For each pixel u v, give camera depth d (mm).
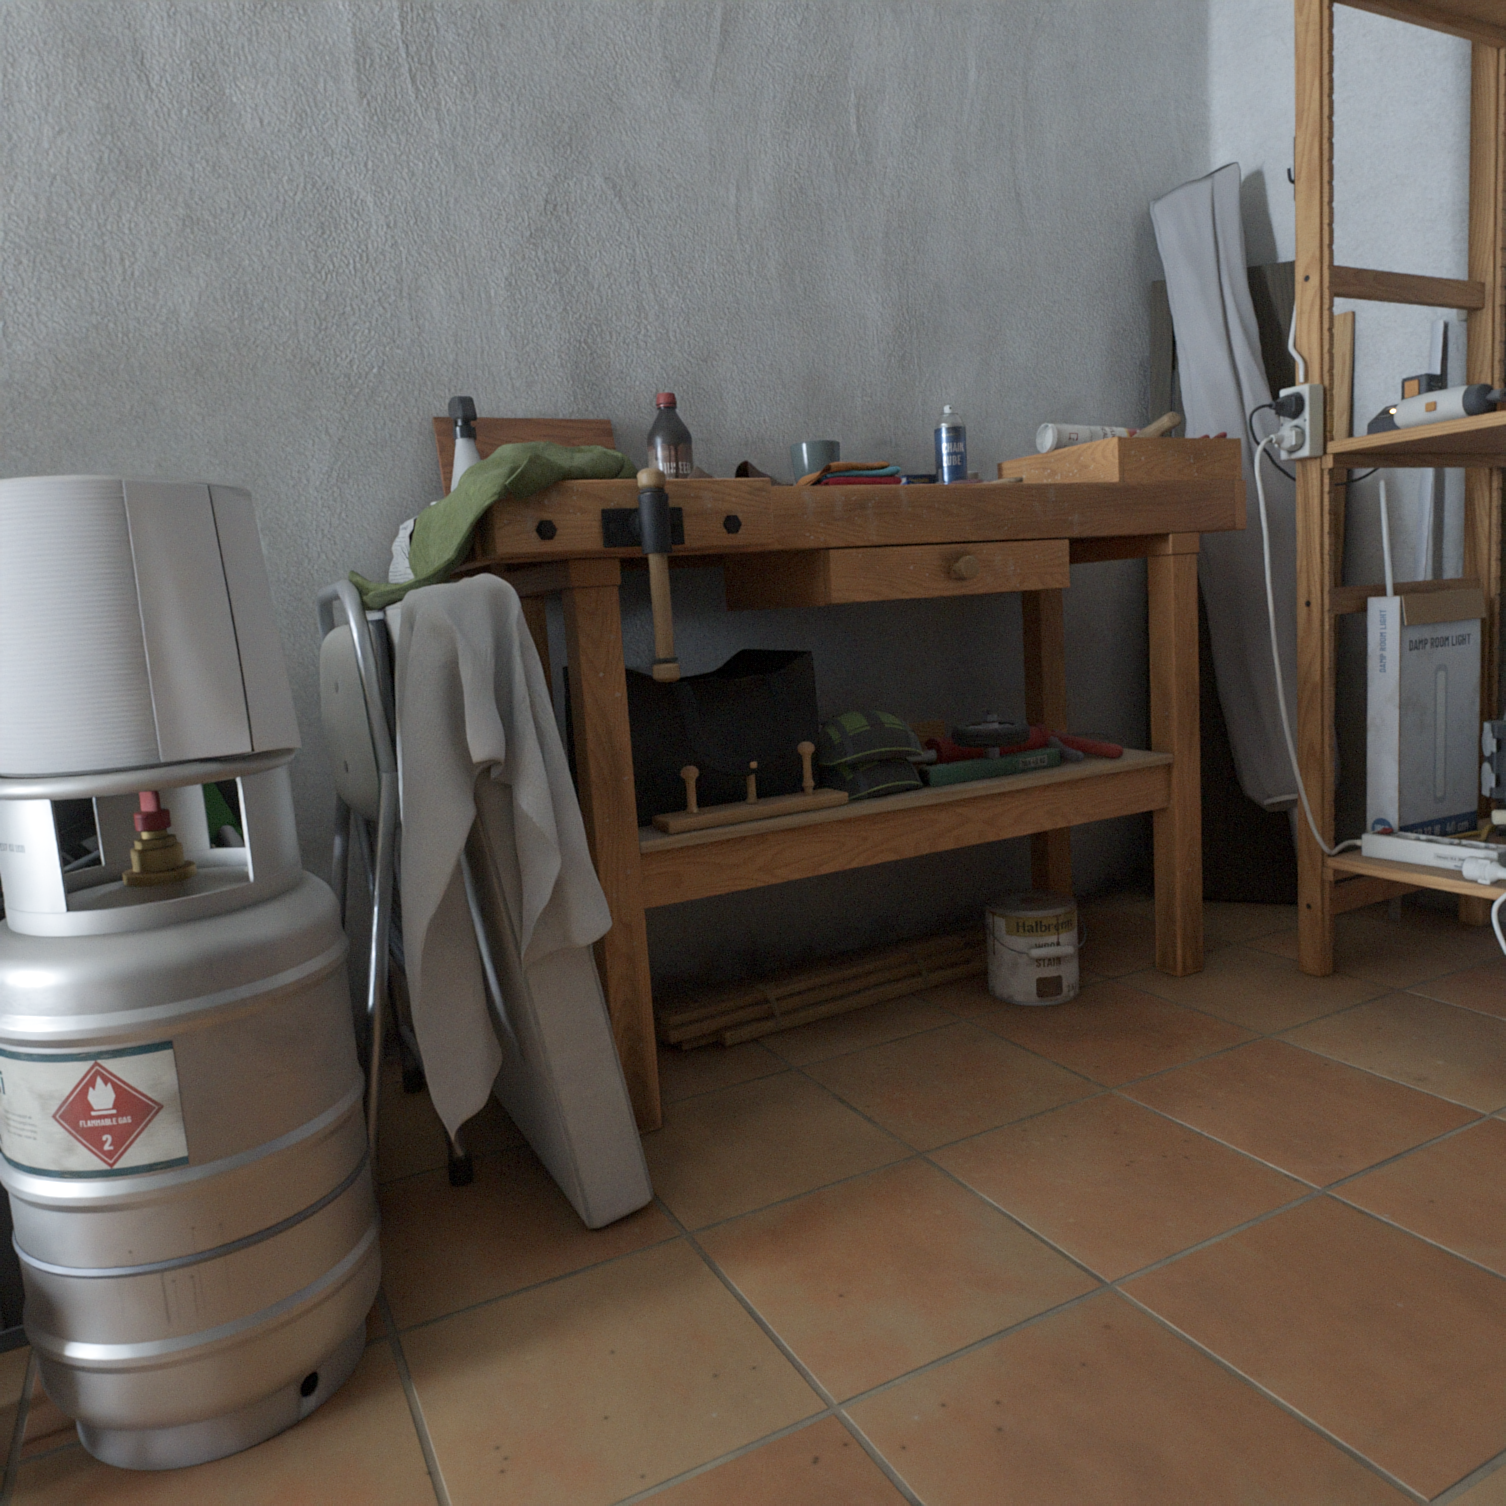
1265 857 2359
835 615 2157
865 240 2115
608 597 1421
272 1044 948
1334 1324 1036
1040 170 2289
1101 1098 1523
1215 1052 1646
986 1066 1649
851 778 1682
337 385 1714
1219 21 2450
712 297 1983
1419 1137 1362
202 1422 953
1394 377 2201
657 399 1846
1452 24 1833
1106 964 2055
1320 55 1726
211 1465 955
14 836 903
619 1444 947
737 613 2056
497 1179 1413
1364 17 2170
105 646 883
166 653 903
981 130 2215
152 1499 921
